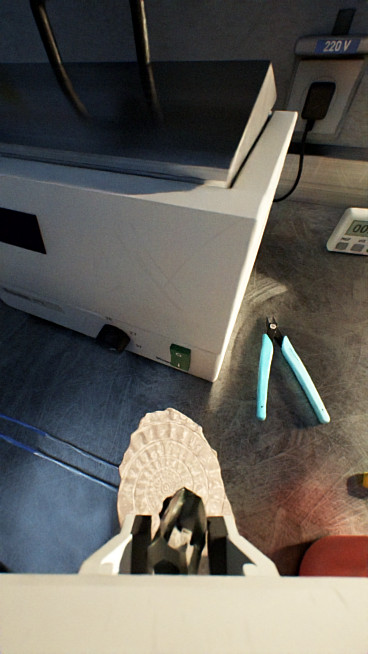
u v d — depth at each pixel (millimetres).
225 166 115
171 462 196
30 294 231
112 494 191
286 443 207
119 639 63
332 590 76
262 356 249
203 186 123
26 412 235
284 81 377
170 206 115
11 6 437
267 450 205
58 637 63
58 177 139
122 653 60
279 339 265
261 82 129
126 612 69
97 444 214
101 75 159
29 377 257
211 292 132
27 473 203
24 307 278
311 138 386
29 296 236
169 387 243
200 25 364
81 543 175
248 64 135
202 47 382
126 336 210
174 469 193
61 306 223
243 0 330
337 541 139
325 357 255
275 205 447
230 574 106
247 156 164
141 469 193
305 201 447
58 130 149
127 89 149
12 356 274
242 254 113
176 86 141
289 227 402
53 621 67
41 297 225
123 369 258
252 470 197
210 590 76
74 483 197
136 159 128
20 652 60
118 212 127
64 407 236
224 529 115
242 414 224
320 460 199
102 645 61
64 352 274
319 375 243
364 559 103
